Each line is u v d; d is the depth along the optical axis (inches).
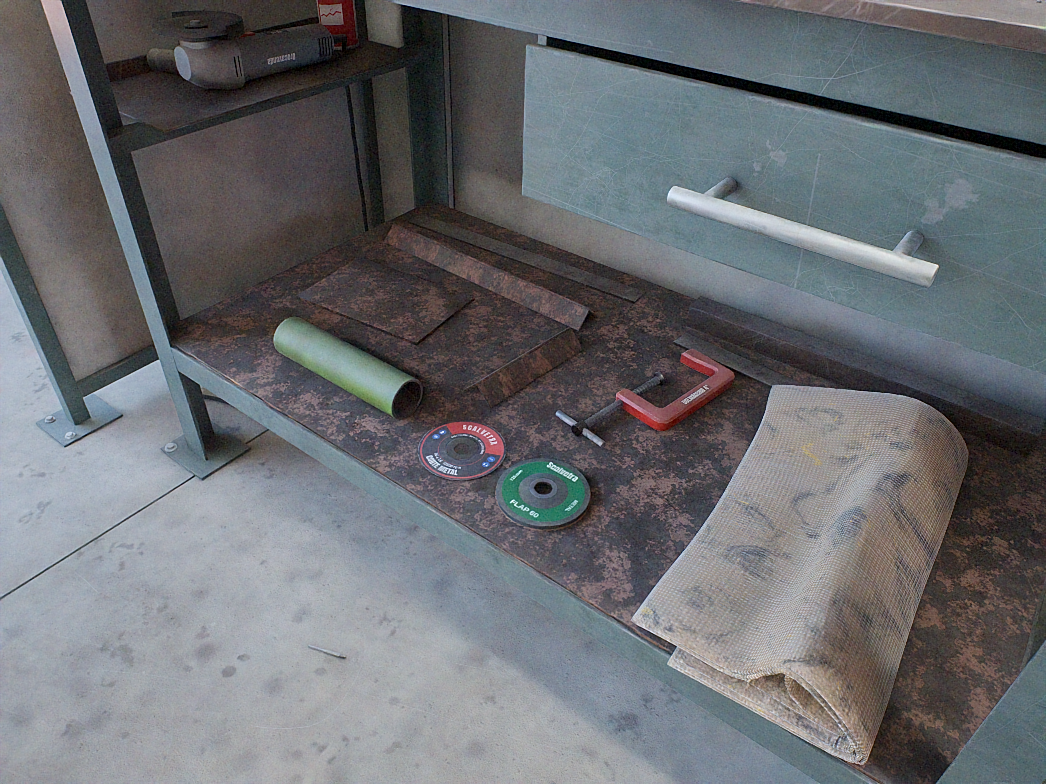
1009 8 13.39
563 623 42.89
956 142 15.30
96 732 37.37
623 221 21.06
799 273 18.64
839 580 29.35
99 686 39.26
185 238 56.09
